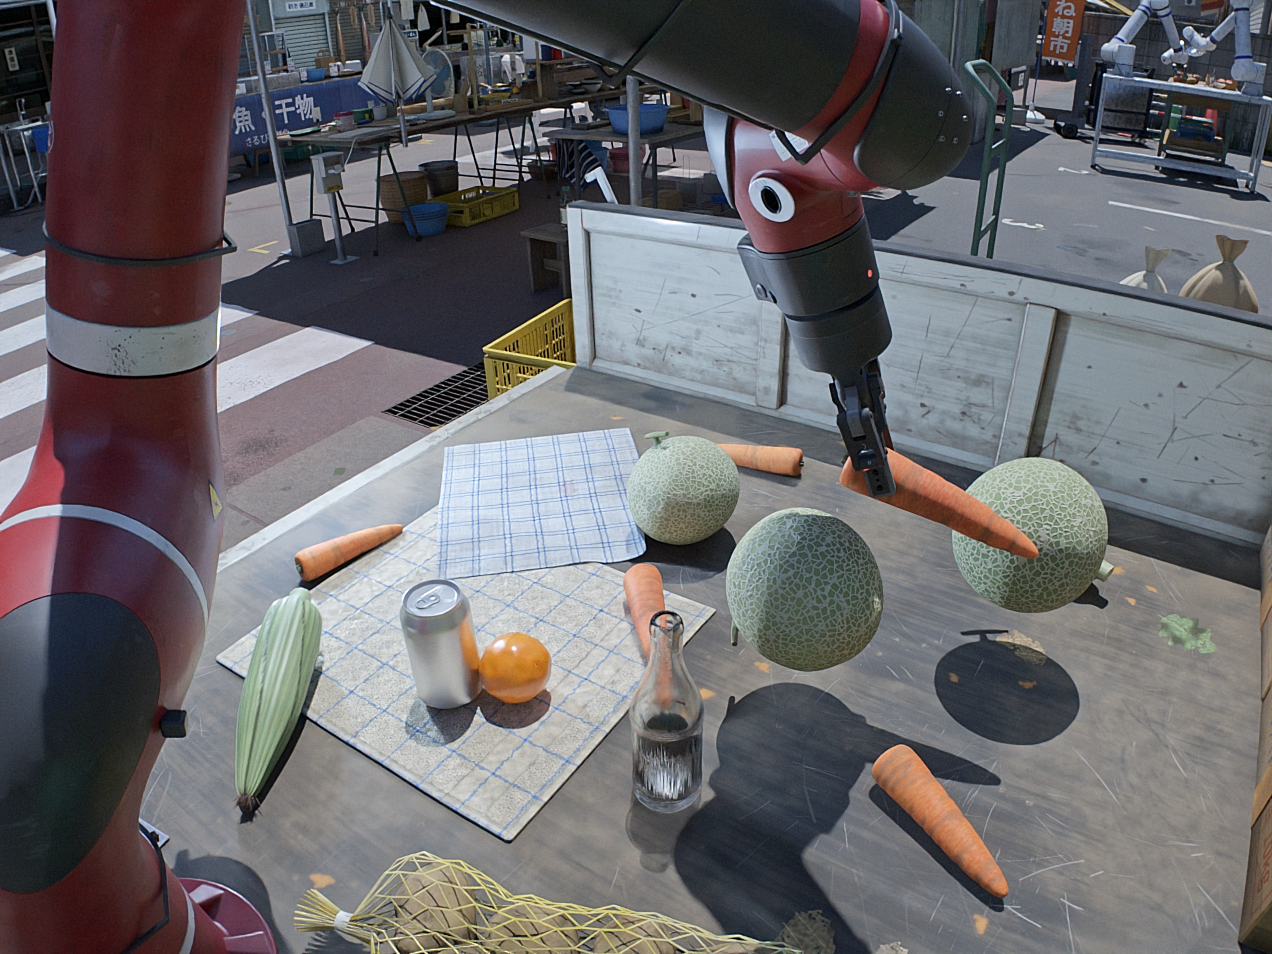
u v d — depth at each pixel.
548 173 6.373
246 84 7.180
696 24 0.325
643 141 3.494
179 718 0.395
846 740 0.747
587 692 0.808
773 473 1.162
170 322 0.453
